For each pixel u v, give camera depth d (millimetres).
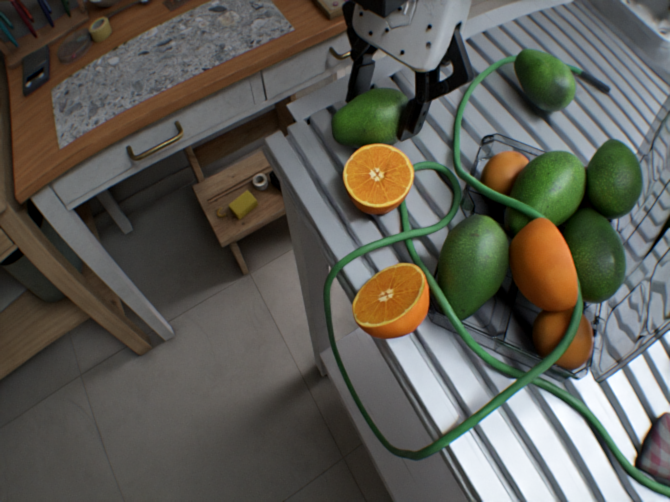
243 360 1274
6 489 1095
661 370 362
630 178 332
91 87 733
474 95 509
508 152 411
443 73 540
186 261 1420
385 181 419
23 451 1142
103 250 925
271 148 480
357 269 413
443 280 360
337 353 549
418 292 343
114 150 736
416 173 462
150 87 724
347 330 1309
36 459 1134
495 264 341
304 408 1213
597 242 329
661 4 558
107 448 1167
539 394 362
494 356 375
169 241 1454
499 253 341
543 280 318
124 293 1030
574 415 351
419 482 917
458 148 463
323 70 879
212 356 1281
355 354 1038
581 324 331
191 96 723
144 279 1394
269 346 1291
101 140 681
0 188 630
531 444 345
